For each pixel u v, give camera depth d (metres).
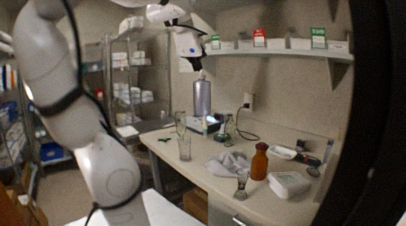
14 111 1.084
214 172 0.714
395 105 0.086
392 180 0.085
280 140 1.013
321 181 0.251
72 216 1.138
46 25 0.129
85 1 1.913
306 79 0.851
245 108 1.161
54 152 1.729
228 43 0.851
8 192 0.474
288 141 0.972
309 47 0.559
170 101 1.933
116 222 0.227
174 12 0.427
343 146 0.148
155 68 2.092
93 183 0.195
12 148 0.865
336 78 0.717
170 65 1.823
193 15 1.431
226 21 1.183
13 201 0.462
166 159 0.881
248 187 0.628
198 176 0.711
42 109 0.133
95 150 0.221
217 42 0.896
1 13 0.611
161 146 0.986
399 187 0.075
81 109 0.178
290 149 0.914
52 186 1.459
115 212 0.221
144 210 0.278
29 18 0.111
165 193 1.578
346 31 0.611
